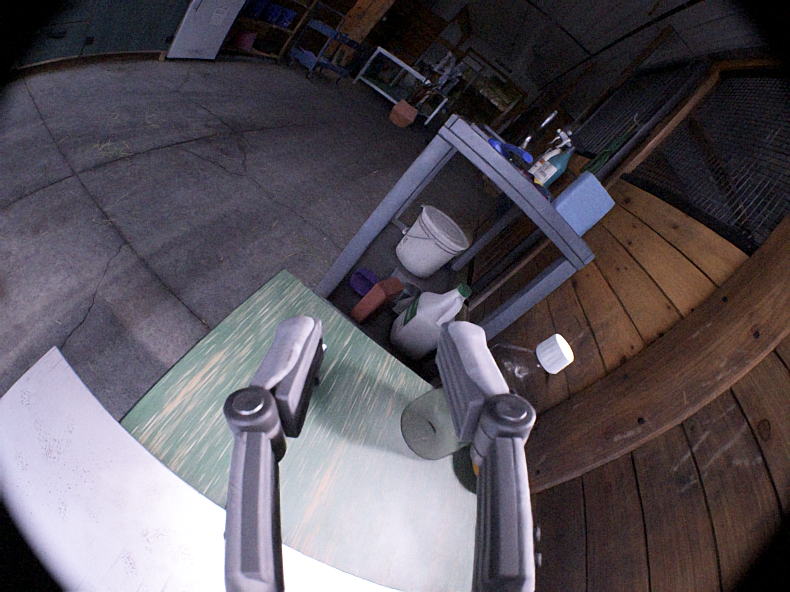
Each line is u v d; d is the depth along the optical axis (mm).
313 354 86
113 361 581
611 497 484
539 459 724
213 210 1135
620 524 417
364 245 803
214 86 1804
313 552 218
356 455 318
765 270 392
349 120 3142
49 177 619
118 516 129
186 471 200
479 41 9683
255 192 1380
